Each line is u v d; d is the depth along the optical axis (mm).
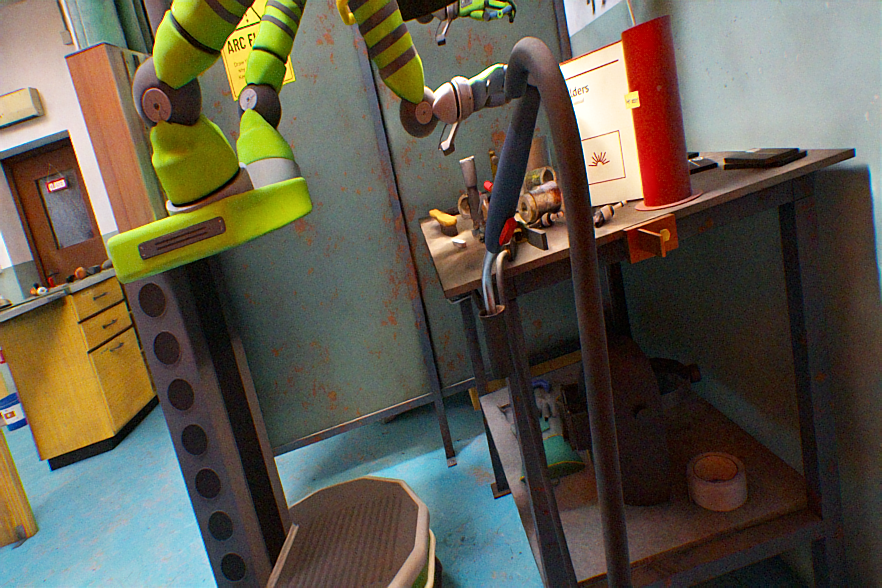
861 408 953
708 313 1406
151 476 2982
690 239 1417
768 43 989
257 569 1299
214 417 1238
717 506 1048
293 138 1962
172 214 1024
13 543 2748
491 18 1444
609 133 973
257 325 2057
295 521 1581
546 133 2029
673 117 837
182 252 1012
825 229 948
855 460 995
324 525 1517
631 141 949
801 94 937
